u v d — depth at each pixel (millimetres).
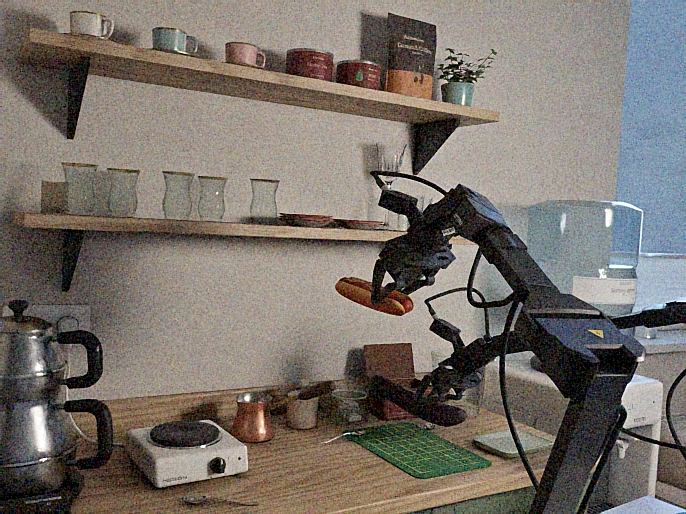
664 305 1068
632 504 1325
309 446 1262
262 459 1181
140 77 1230
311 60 1302
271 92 1306
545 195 1867
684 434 1958
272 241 1447
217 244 1383
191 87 1300
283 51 1426
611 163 2001
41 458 918
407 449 1268
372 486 1088
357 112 1487
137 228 1110
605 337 671
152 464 1019
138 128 1283
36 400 931
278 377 1481
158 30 1174
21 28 1168
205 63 1148
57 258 1227
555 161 1877
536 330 672
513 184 1801
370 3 1527
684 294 2482
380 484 1098
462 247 1726
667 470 1954
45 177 1206
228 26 1359
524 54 1785
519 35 1770
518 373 1624
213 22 1343
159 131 1304
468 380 1237
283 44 1424
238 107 1384
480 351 1190
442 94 1543
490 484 1148
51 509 878
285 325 1479
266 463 1163
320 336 1528
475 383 1255
